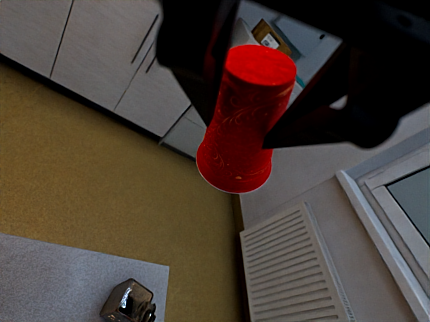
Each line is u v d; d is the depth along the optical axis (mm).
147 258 1158
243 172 181
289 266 1168
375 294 917
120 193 1273
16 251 314
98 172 1258
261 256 1331
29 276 308
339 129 80
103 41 1149
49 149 1151
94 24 1091
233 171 181
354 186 1203
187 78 98
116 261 391
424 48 57
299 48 1575
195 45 75
